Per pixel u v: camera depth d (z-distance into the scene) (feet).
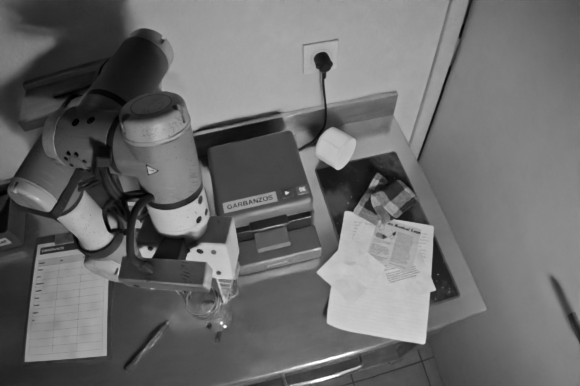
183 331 2.650
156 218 1.279
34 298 2.770
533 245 2.642
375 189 3.120
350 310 2.691
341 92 3.332
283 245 2.762
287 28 2.675
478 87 2.991
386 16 2.769
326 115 3.325
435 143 3.997
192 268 1.217
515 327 3.005
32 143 2.893
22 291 2.818
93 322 2.672
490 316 3.414
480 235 3.408
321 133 3.552
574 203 2.154
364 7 2.665
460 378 4.253
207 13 2.427
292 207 2.626
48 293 2.793
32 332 2.624
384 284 2.775
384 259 2.872
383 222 2.955
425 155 4.306
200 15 2.426
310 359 2.526
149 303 2.764
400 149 3.426
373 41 2.944
